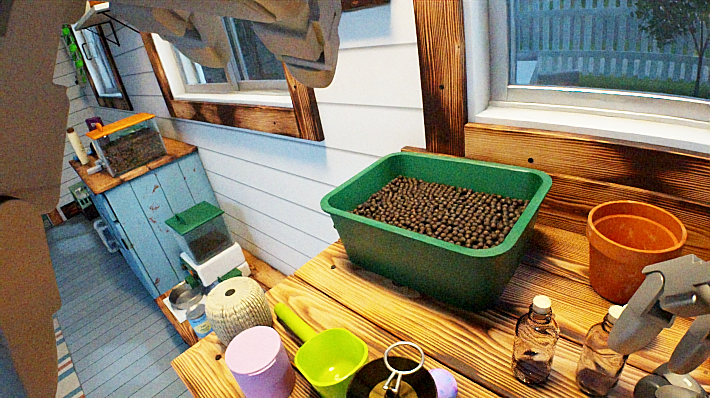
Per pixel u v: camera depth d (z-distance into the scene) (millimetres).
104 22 1631
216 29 158
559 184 508
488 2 531
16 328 56
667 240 378
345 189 551
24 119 51
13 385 59
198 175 1602
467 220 486
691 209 393
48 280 62
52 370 69
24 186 54
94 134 1336
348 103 775
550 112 534
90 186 1358
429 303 460
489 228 460
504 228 454
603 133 456
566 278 454
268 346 364
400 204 554
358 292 501
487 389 350
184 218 1385
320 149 926
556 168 508
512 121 542
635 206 411
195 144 1562
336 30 143
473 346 392
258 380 344
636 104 453
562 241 513
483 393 342
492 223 466
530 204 419
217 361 436
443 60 554
